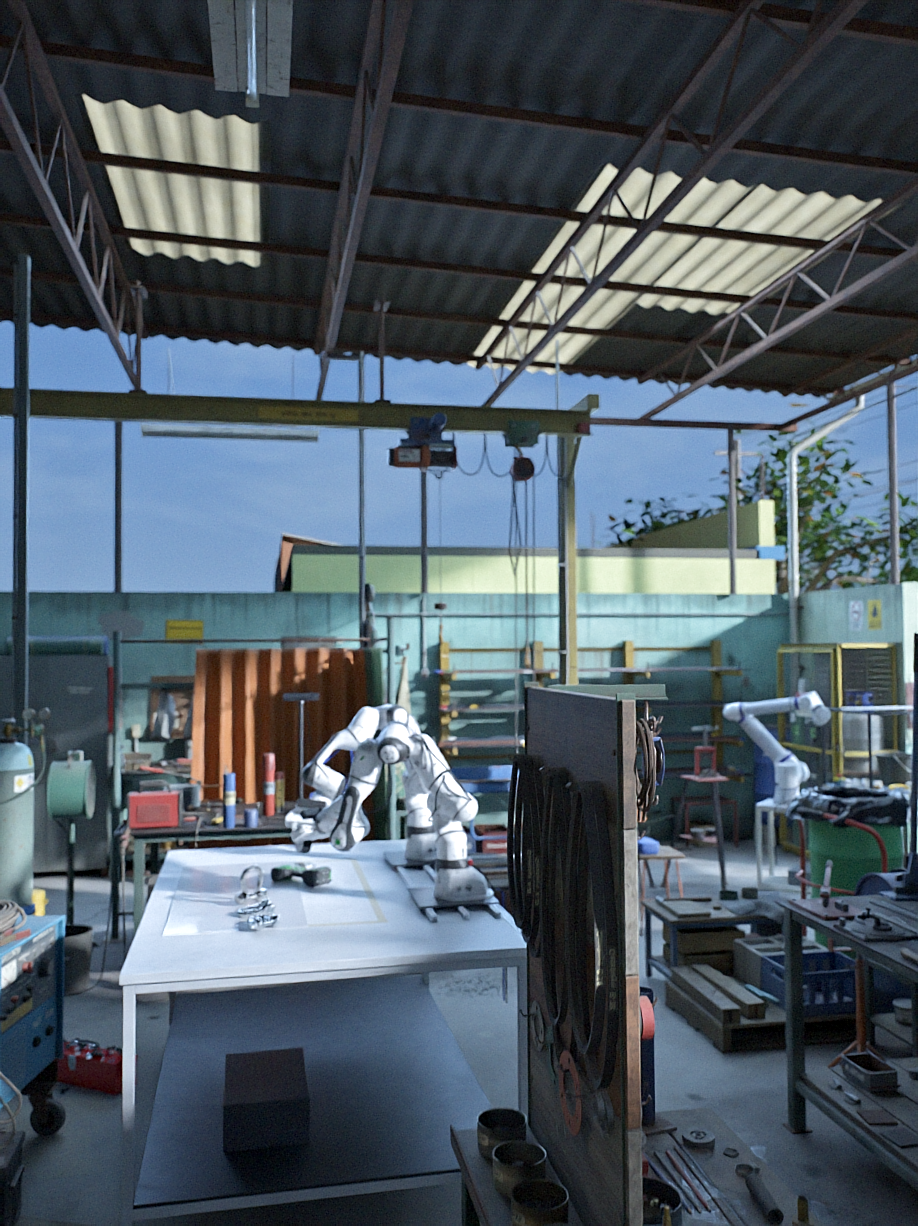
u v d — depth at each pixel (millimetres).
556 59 4904
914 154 5649
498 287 7897
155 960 3153
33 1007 3800
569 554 7096
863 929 3542
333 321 6800
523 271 7452
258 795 6800
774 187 6063
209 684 6803
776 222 6524
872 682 8832
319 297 8272
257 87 2873
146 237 6967
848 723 8487
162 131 5723
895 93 5081
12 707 5560
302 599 9188
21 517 5586
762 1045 4717
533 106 5325
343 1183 3131
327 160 5958
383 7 4097
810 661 9828
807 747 8785
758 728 7709
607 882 1535
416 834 4507
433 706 9375
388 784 6002
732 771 9443
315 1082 3844
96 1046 4416
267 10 2511
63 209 6816
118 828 6030
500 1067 4529
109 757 8520
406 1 3458
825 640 9566
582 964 1656
